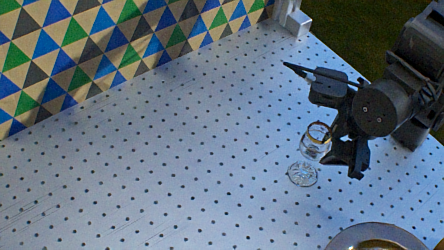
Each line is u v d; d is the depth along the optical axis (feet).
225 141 2.816
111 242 2.339
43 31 2.348
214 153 2.754
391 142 2.963
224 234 2.465
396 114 1.858
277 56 3.322
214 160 2.724
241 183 2.650
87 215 2.413
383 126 1.919
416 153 2.932
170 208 2.502
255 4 3.358
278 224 2.518
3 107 2.483
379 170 2.816
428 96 2.006
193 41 3.191
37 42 2.367
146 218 2.448
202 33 3.196
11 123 2.595
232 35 3.402
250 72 3.192
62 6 2.327
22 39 2.291
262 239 2.453
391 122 1.887
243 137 2.850
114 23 2.636
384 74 1.958
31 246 2.262
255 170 2.715
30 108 2.623
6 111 2.515
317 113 3.038
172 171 2.645
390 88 1.891
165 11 2.836
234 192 2.609
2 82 2.374
